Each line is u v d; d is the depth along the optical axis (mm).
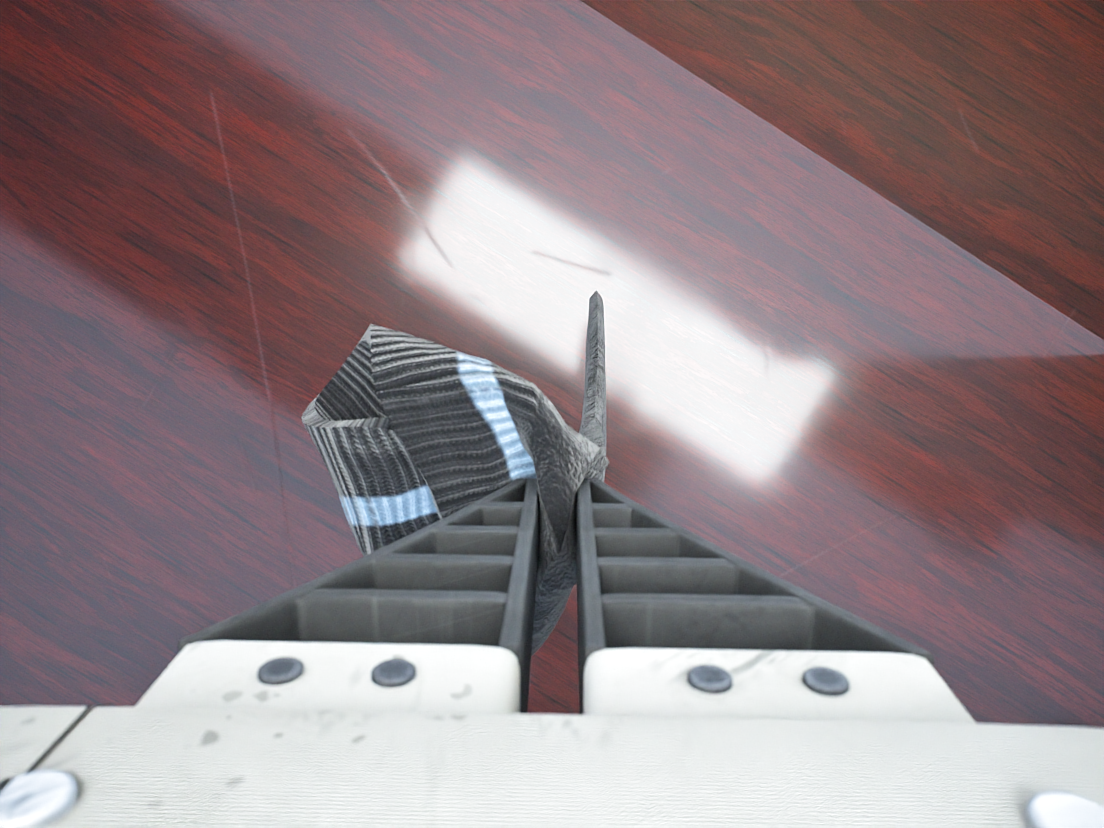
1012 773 60
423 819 55
